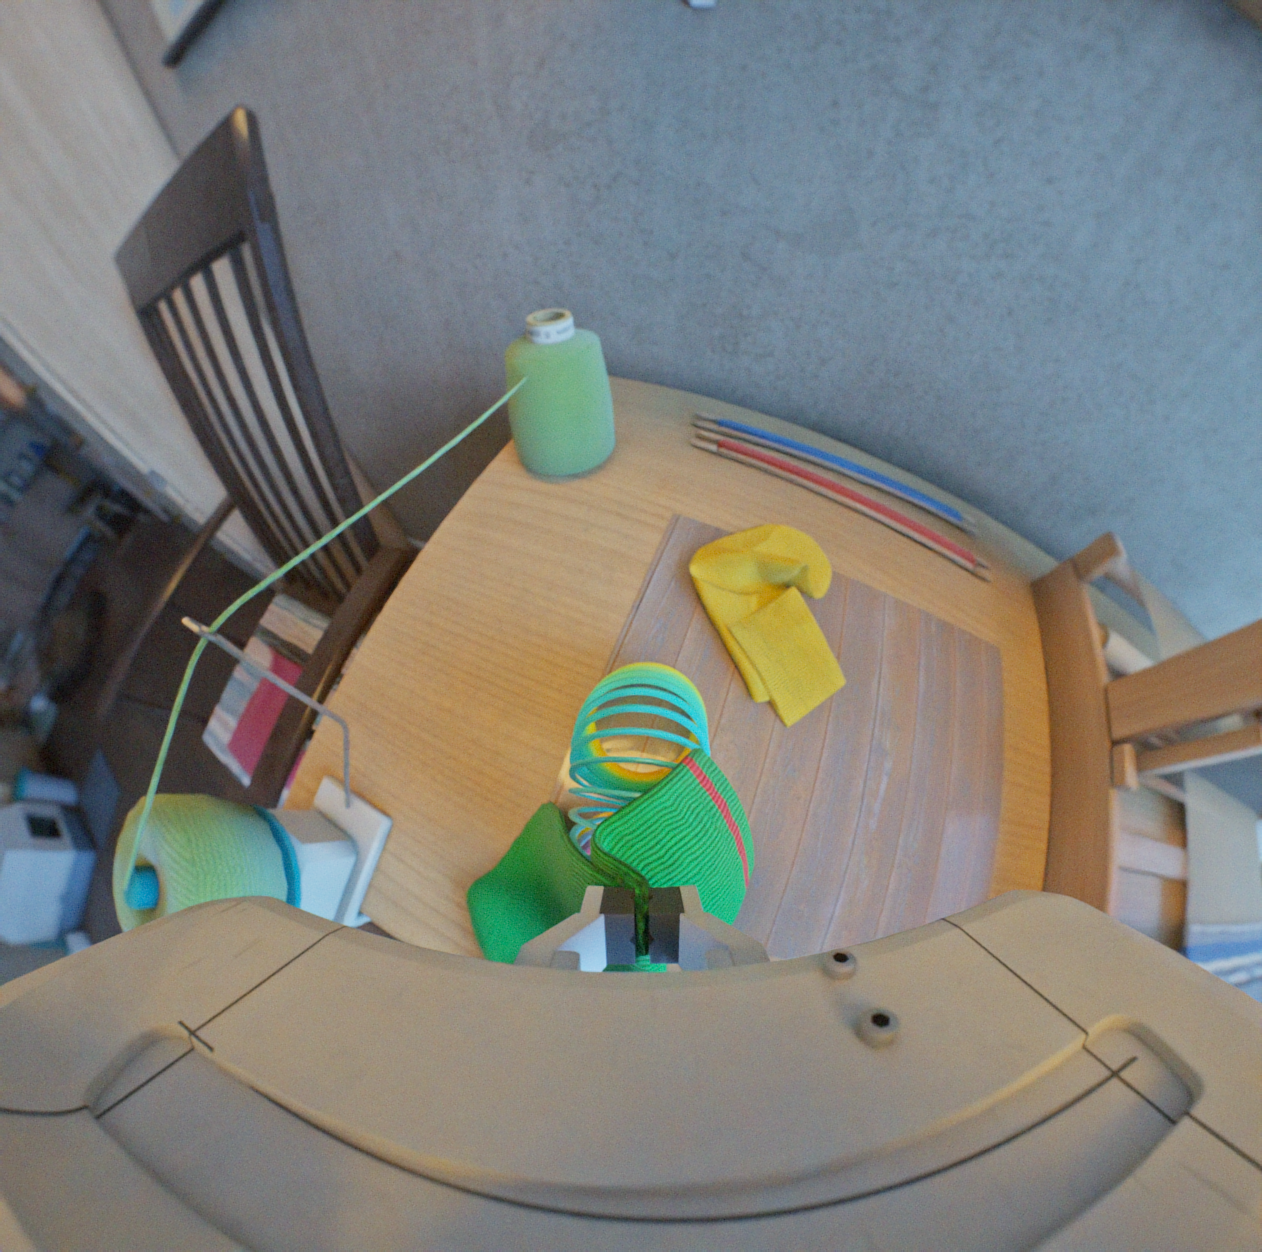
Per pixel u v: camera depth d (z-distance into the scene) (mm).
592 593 291
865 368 304
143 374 246
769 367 352
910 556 325
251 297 163
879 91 84
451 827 217
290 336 187
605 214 244
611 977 50
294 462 642
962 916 50
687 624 283
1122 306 108
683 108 139
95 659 908
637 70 113
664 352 380
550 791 231
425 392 540
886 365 290
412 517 1006
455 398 539
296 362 206
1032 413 240
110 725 795
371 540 391
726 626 272
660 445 368
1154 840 189
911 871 208
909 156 118
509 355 240
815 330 293
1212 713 94
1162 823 196
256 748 463
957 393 274
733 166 176
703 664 270
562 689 259
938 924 51
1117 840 145
